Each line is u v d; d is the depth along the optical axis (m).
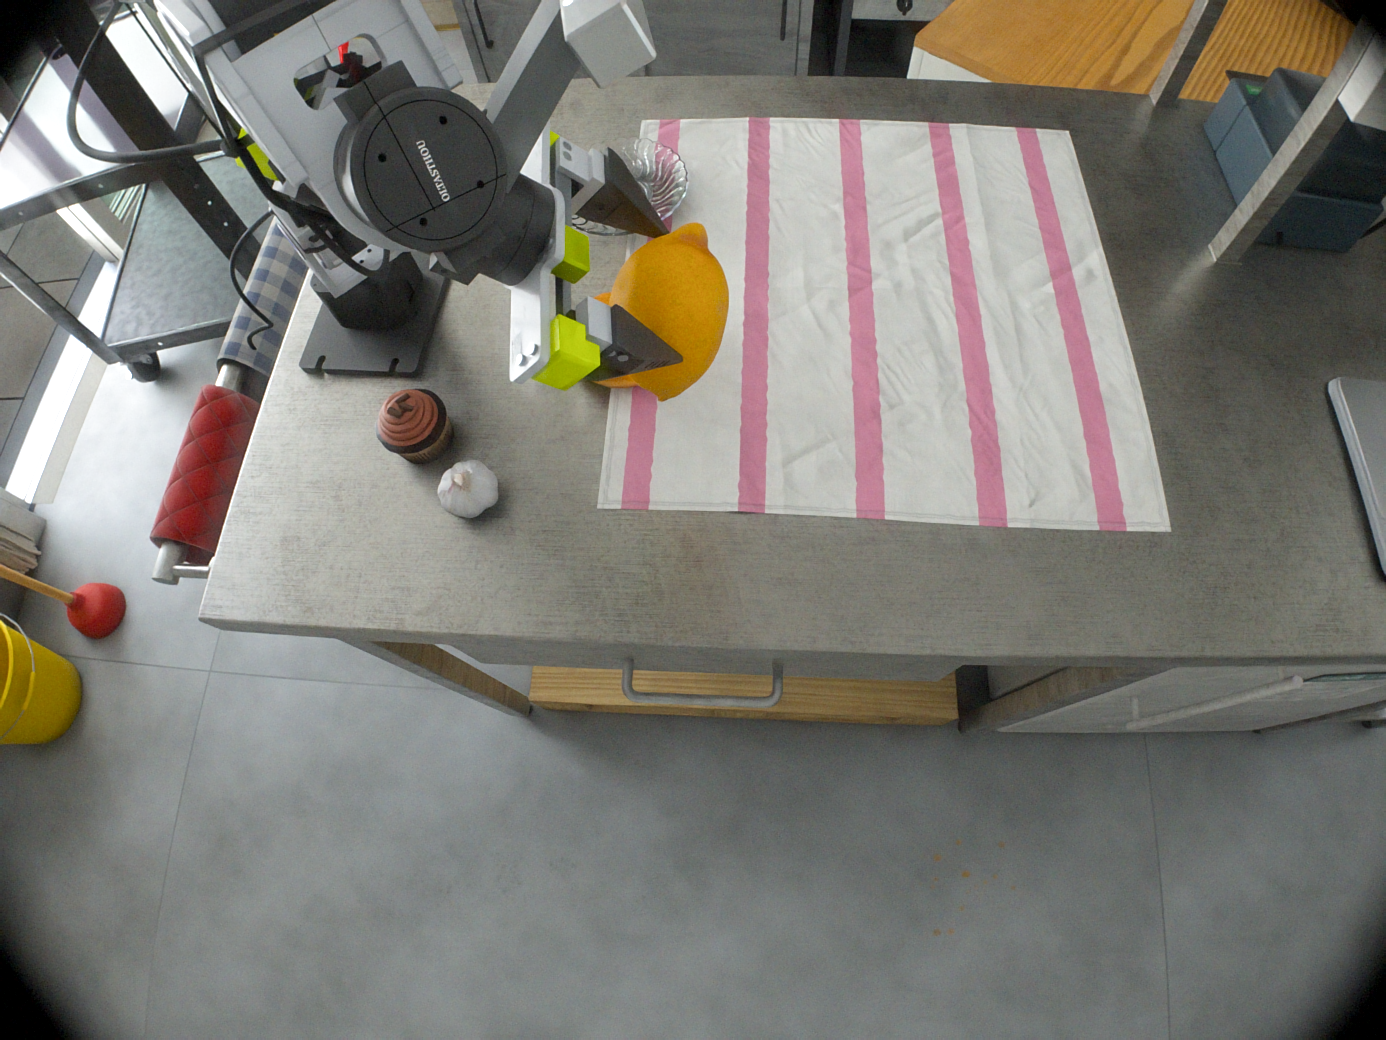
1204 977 1.190
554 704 1.370
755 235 0.739
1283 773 1.324
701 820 1.358
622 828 1.359
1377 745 1.326
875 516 0.612
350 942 1.290
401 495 0.641
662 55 1.823
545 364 0.333
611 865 1.333
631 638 0.581
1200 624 0.562
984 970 1.229
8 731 1.268
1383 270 0.700
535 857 1.344
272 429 0.676
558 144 0.382
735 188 0.768
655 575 0.601
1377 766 1.310
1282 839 1.275
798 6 1.678
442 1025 1.229
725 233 0.743
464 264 0.270
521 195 0.335
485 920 1.301
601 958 1.269
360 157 0.232
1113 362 0.662
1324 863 1.247
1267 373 0.652
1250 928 1.216
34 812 1.393
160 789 1.412
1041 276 0.705
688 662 0.669
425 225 0.253
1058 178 0.758
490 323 0.712
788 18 1.710
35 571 1.628
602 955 1.271
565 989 1.250
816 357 0.678
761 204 0.757
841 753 1.395
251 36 0.245
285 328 0.775
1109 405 0.644
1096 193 0.749
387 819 1.380
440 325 0.715
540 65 0.274
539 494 0.635
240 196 1.824
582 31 0.236
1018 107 0.808
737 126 0.807
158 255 1.759
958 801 1.349
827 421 0.650
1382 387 0.623
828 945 1.262
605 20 0.234
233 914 1.312
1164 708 1.038
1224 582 0.575
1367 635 0.548
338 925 1.302
